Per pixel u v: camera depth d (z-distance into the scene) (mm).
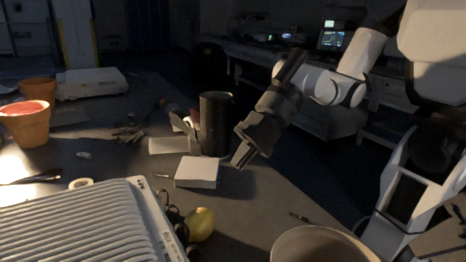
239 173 793
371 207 1931
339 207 1926
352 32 2590
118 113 1221
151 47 8184
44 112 893
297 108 607
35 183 731
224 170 806
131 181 604
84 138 985
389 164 822
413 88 723
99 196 536
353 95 774
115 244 426
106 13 7764
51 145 931
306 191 2091
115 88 1448
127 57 7466
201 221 538
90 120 1140
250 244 554
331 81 756
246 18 4710
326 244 462
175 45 8678
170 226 485
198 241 540
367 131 2739
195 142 968
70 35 4492
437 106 690
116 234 452
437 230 311
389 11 742
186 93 4436
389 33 789
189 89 4656
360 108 2730
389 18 755
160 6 7906
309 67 614
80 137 992
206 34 4955
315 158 2560
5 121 843
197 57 3328
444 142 715
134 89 1580
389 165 821
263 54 3378
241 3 5122
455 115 678
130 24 7718
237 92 4540
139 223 483
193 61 3375
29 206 507
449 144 727
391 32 809
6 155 863
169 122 1136
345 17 3257
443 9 601
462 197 287
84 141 963
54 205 514
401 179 822
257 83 4414
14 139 896
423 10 634
